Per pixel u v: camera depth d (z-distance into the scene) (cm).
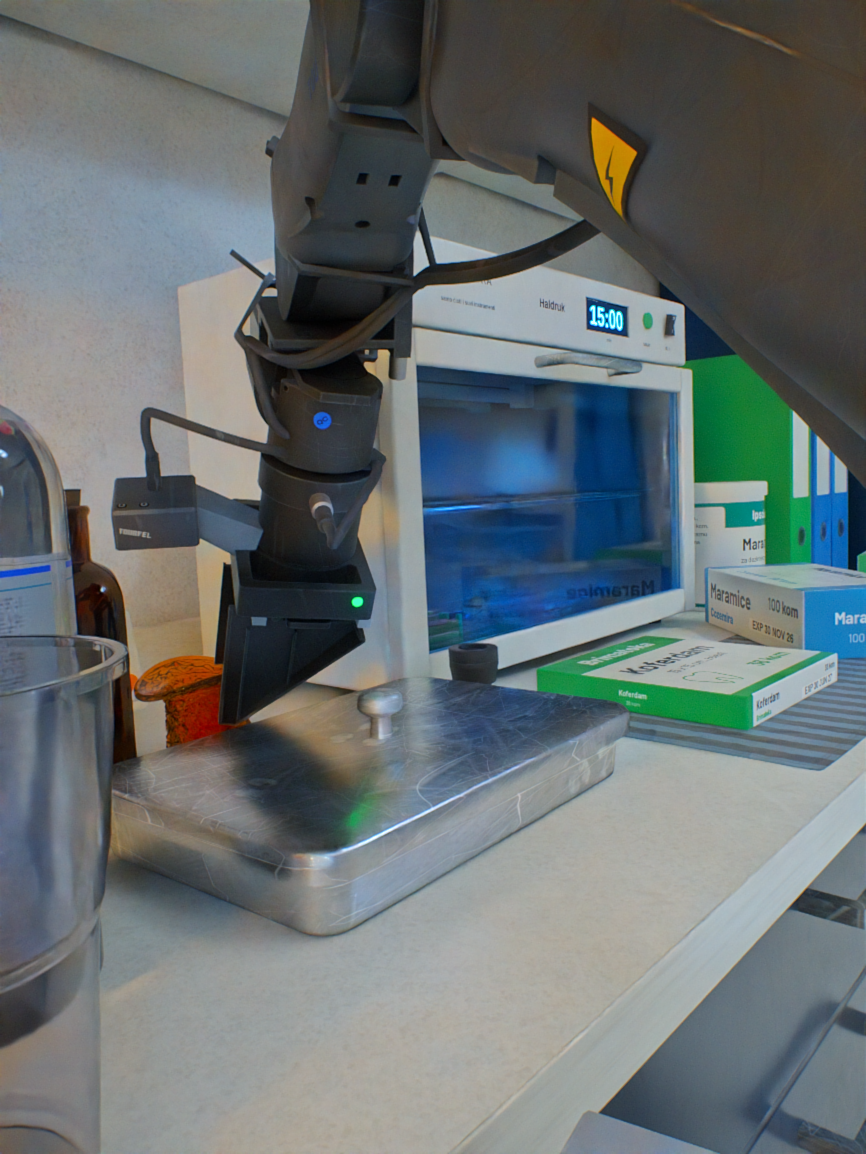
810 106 8.0
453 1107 23.9
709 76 9.3
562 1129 26.1
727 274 9.4
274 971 31.1
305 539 47.3
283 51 76.6
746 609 87.4
